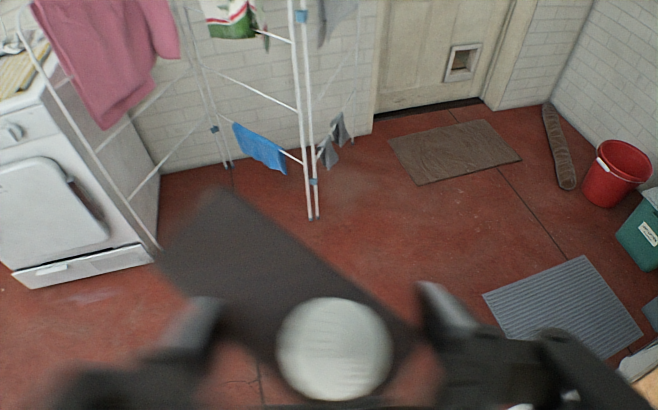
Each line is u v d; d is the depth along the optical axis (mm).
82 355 1191
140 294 1359
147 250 1399
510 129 2017
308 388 120
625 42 1548
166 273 149
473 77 2080
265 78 1552
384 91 1988
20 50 996
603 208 1619
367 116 1888
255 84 1561
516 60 1859
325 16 1073
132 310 1314
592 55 1774
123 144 1352
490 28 1830
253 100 1621
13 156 898
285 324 139
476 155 1860
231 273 148
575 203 1642
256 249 151
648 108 1525
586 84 1868
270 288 144
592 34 1732
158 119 1551
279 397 1119
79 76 874
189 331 106
